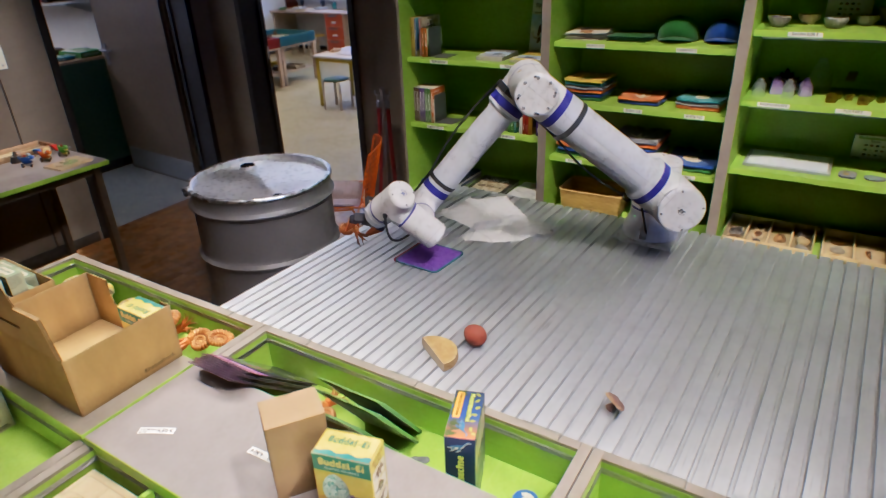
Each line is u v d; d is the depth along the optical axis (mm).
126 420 1282
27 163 3415
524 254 2228
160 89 5019
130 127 5538
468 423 1152
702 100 2792
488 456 1326
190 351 1741
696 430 1416
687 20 2760
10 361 1396
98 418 1290
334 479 1014
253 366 1454
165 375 1411
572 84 3056
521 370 1655
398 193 2011
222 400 1327
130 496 1173
